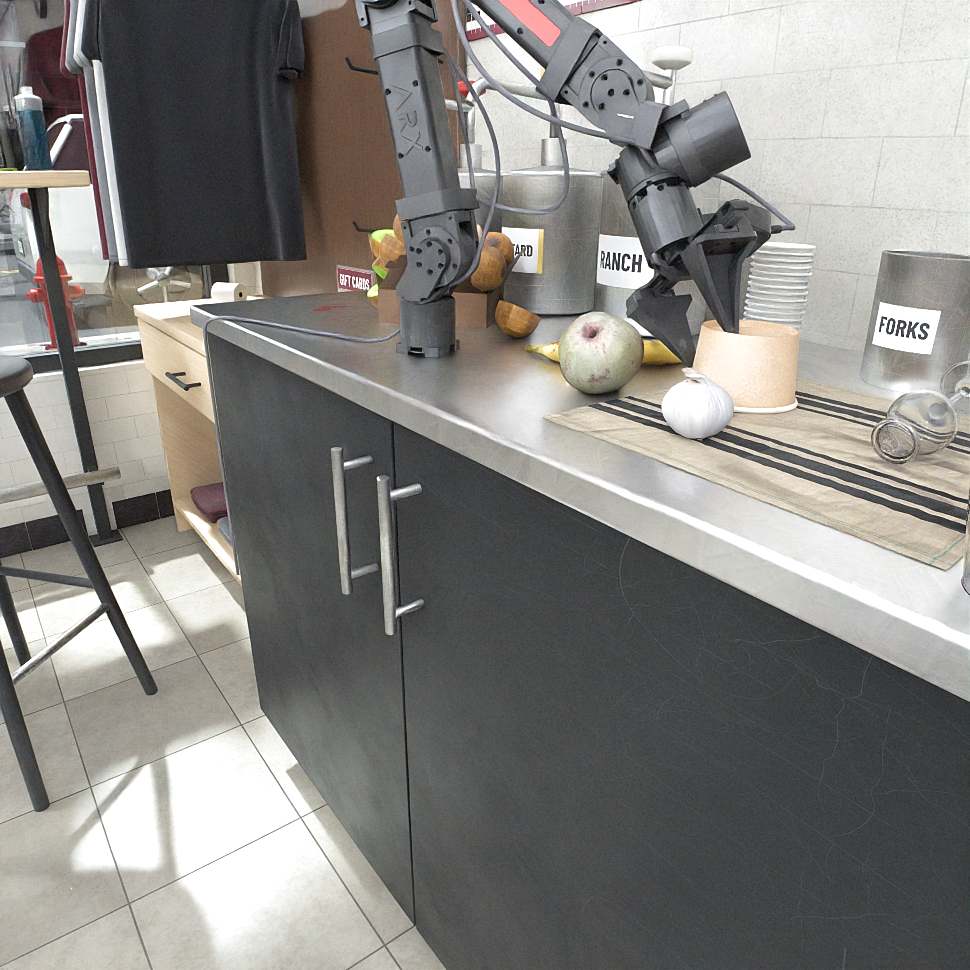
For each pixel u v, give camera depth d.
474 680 0.668
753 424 0.549
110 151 1.545
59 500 1.327
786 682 0.387
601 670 0.514
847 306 0.839
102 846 1.195
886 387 0.661
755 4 0.836
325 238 1.827
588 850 0.581
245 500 1.135
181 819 1.257
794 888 0.414
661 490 0.427
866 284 0.815
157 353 1.921
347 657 0.927
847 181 0.804
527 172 0.943
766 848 0.425
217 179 1.612
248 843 1.215
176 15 1.451
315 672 1.051
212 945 1.039
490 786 0.693
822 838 0.390
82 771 1.353
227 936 1.054
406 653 0.776
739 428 0.539
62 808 1.267
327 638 0.972
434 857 0.852
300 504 0.934
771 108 0.854
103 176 1.650
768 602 0.361
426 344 0.749
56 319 1.974
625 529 0.432
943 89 0.702
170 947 1.033
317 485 0.871
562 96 0.674
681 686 0.453
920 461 0.478
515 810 0.664
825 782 0.380
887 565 0.343
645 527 0.418
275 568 1.089
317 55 1.650
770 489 0.428
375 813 0.987
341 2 1.516
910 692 0.331
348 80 1.565
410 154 0.684
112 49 1.402
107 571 2.077
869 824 0.364
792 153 0.847
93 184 1.712
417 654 0.755
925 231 0.751
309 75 1.702
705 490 0.428
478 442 0.536
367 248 1.666
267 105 1.623
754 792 0.423
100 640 1.757
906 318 0.630
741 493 0.424
